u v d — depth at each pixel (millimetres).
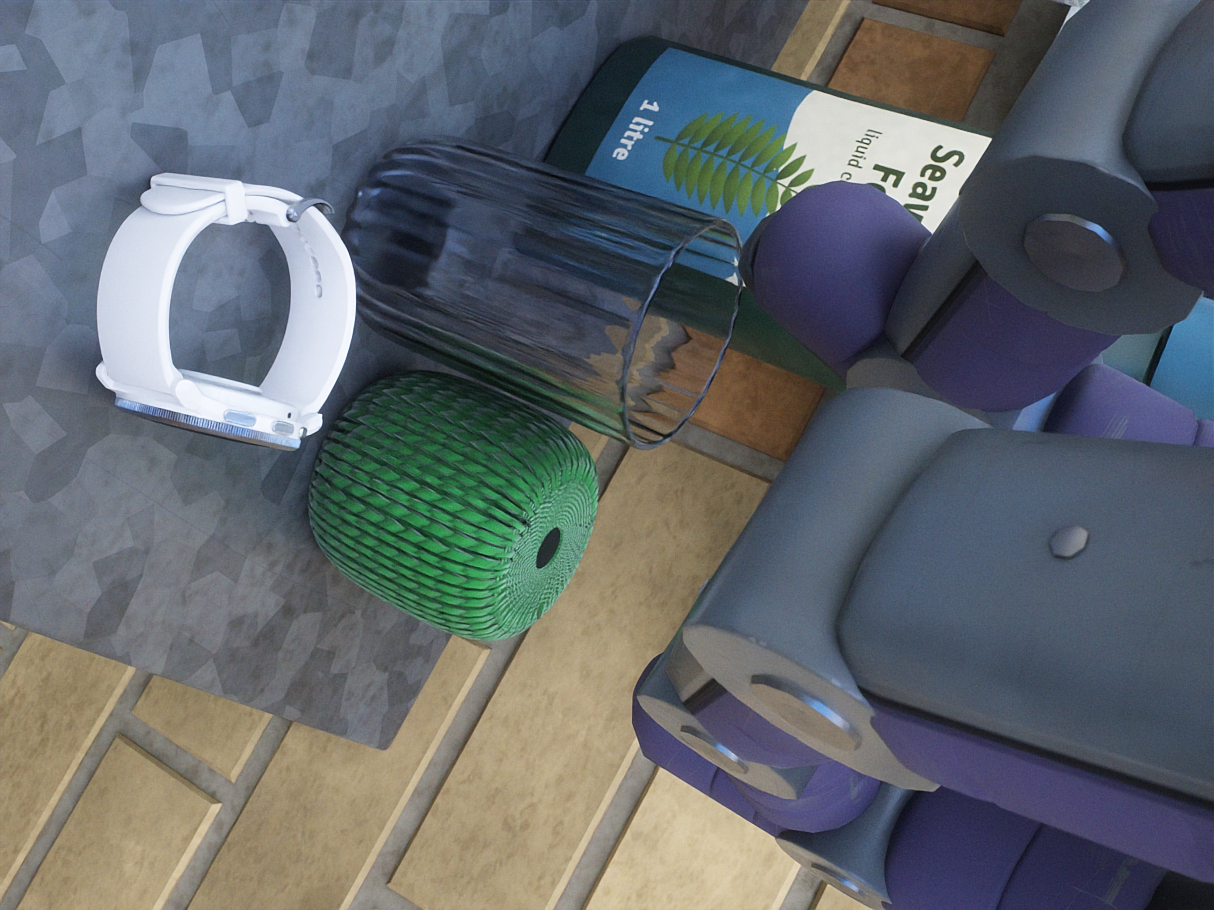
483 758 488
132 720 542
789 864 442
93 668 553
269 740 520
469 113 379
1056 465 71
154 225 269
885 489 81
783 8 549
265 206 285
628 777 473
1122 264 96
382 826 490
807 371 397
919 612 71
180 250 264
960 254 111
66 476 294
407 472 358
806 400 505
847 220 132
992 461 75
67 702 551
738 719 103
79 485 299
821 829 144
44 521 293
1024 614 65
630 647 488
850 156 389
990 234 103
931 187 377
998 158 95
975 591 68
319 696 434
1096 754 61
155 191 276
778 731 96
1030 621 65
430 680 507
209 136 292
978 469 75
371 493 361
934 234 123
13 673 565
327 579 410
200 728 528
